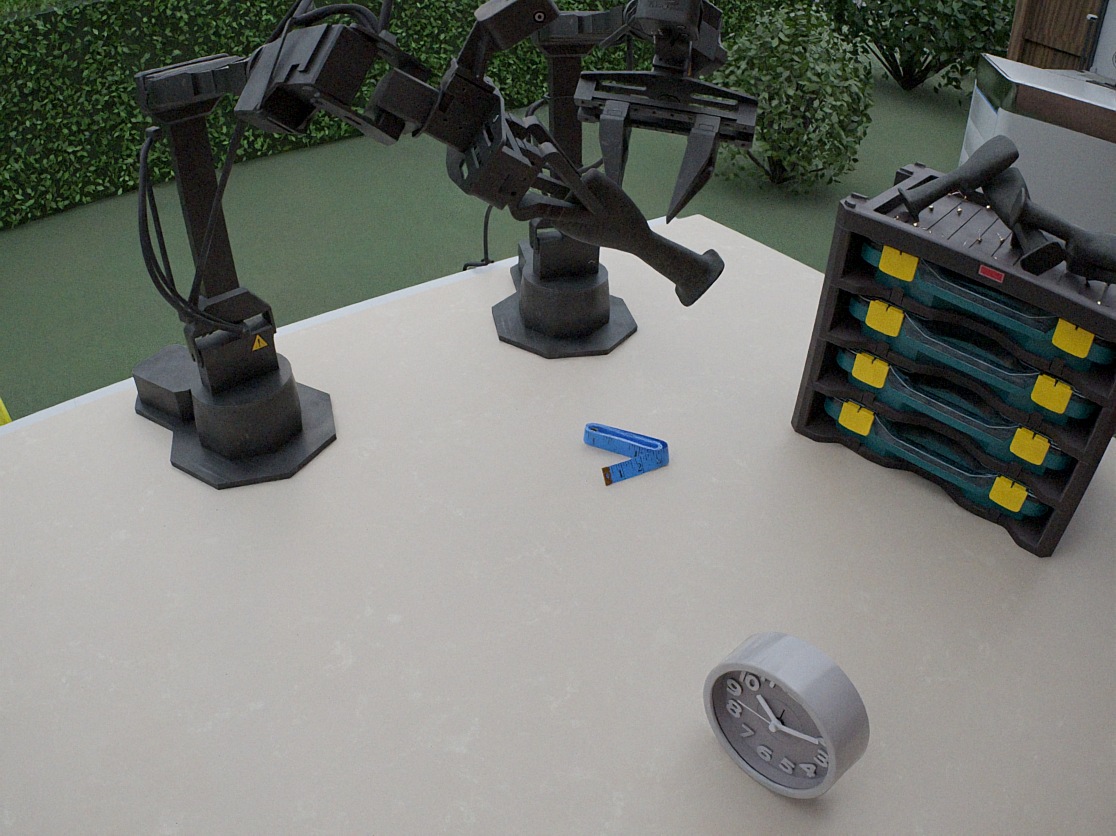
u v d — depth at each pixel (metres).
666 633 0.712
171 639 0.677
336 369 1.057
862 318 0.850
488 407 0.995
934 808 0.549
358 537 0.802
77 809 0.521
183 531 0.795
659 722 0.633
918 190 0.809
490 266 1.332
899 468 0.909
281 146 4.432
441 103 0.495
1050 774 0.561
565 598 0.745
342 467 0.892
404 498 0.853
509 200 0.514
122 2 3.408
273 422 0.877
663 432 0.962
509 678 0.668
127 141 3.834
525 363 1.080
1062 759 0.571
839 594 0.750
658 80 0.604
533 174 0.505
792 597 0.747
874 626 0.715
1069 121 2.360
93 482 0.850
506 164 0.463
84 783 0.542
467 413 0.983
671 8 0.528
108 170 3.852
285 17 0.580
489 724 0.628
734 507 0.854
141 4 3.490
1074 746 0.581
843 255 0.821
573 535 0.815
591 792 0.578
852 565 0.782
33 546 0.757
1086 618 0.705
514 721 0.632
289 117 0.517
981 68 2.874
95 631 0.675
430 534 0.810
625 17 0.730
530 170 0.503
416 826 0.548
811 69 3.480
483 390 1.025
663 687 0.662
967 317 0.779
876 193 4.127
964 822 0.535
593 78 0.625
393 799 0.566
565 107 1.004
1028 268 0.710
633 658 0.688
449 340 1.125
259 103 0.489
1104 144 2.343
